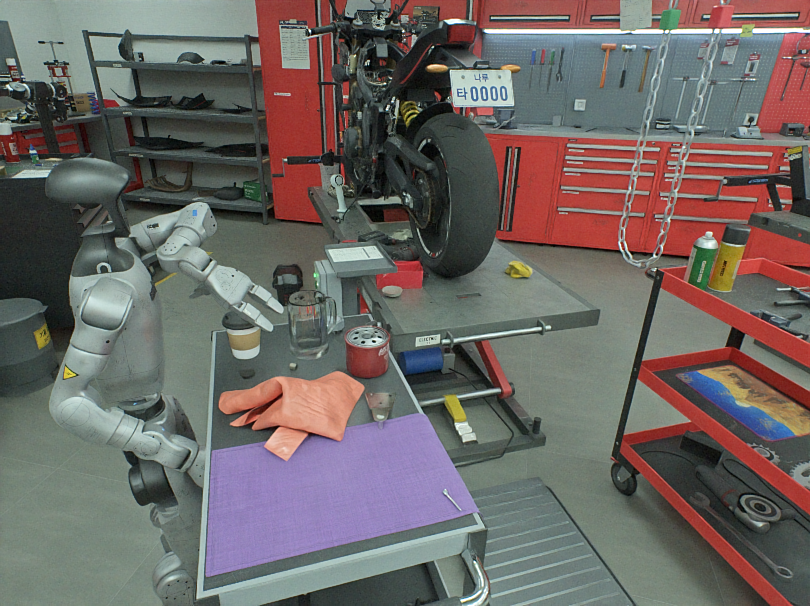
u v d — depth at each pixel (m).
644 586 1.668
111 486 2.003
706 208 4.157
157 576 1.238
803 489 1.288
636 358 1.788
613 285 3.856
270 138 4.784
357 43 2.792
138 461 1.123
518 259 2.340
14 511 1.894
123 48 4.783
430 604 0.719
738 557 1.491
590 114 4.484
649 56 4.216
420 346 1.737
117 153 5.117
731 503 1.666
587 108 4.471
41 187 2.513
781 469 1.413
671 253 4.359
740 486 1.792
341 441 0.963
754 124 4.209
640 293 3.733
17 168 2.789
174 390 2.567
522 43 4.388
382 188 3.302
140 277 1.025
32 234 2.585
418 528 0.792
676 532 1.859
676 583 1.681
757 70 4.092
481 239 1.836
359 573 0.759
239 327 1.162
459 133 1.803
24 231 2.570
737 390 1.734
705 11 3.802
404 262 2.081
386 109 2.242
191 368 2.746
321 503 0.831
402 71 2.010
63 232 2.619
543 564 1.678
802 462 1.440
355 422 1.016
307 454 0.931
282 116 4.668
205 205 1.202
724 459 1.900
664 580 1.689
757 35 4.005
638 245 4.396
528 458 2.178
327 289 1.473
